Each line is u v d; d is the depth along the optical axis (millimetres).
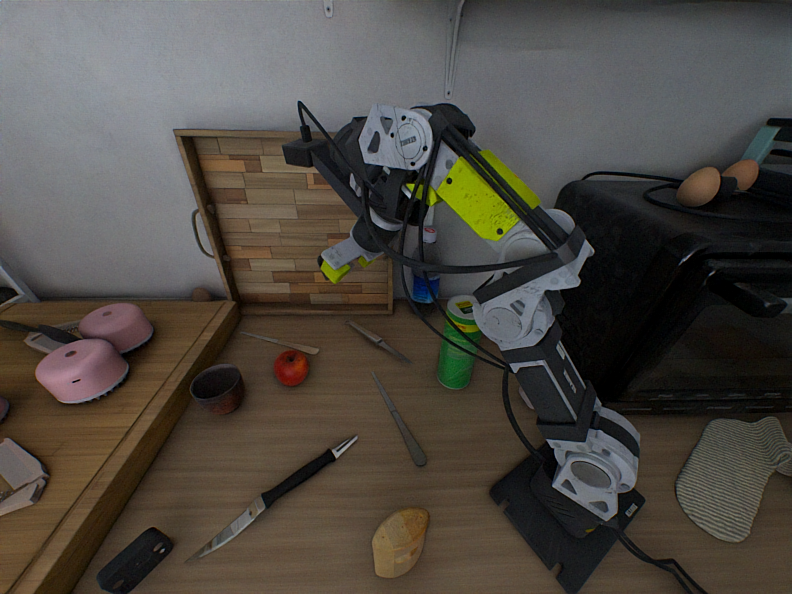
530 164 613
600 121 571
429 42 494
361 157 305
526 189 283
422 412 521
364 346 651
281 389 554
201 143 561
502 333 301
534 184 638
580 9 476
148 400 470
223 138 559
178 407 497
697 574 351
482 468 445
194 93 525
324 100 537
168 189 620
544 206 667
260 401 532
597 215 489
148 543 326
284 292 735
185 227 670
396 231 373
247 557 356
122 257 709
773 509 409
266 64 504
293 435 481
